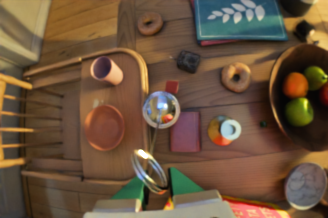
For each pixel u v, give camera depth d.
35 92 1.554
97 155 0.512
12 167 1.374
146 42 0.565
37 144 0.631
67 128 0.780
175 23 0.556
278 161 0.443
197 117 0.494
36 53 1.567
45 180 1.402
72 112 0.785
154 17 0.544
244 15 0.495
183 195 0.096
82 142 0.527
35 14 1.528
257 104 0.477
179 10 0.561
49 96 1.508
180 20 0.555
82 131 0.532
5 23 1.167
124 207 0.089
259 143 0.461
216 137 0.477
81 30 1.545
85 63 0.565
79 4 1.612
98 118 0.504
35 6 1.513
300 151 0.433
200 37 0.510
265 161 0.451
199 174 0.480
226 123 0.362
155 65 0.547
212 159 0.480
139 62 0.512
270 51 0.488
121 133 0.483
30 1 1.432
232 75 0.481
